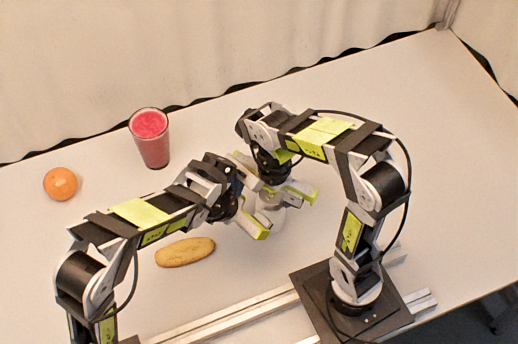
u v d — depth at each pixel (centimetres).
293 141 94.5
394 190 84.7
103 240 76.4
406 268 127.7
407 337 190.8
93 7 119.1
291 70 175.2
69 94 133.1
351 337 113.1
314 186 138.9
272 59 150.7
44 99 133.3
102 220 79.9
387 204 86.0
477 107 151.6
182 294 124.6
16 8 111.8
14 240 131.4
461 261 128.6
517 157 143.2
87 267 78.1
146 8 124.5
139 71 136.7
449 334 191.3
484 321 193.6
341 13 148.2
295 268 127.7
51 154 143.9
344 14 149.1
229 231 132.6
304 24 146.5
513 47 146.6
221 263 128.4
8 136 135.8
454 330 192.0
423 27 165.9
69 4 115.4
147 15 126.1
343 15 149.2
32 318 121.8
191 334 115.9
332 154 86.1
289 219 134.2
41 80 128.6
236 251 129.9
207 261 128.6
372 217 87.5
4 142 136.3
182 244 128.4
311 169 141.5
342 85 155.7
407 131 147.5
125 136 146.8
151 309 122.8
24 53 121.3
